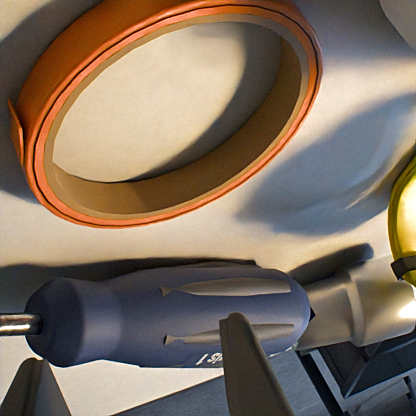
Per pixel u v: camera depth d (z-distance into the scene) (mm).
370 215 292
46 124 166
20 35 160
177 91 194
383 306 293
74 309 212
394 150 264
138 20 157
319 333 293
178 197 212
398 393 3556
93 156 198
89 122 189
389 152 263
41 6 157
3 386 267
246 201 246
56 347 211
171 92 194
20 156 172
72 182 197
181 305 233
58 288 216
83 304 213
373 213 292
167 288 233
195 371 329
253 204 249
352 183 268
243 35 190
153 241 240
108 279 234
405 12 181
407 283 297
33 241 213
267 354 266
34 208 203
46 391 93
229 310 244
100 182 207
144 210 207
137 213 205
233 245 263
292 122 206
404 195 278
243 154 213
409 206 281
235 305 247
